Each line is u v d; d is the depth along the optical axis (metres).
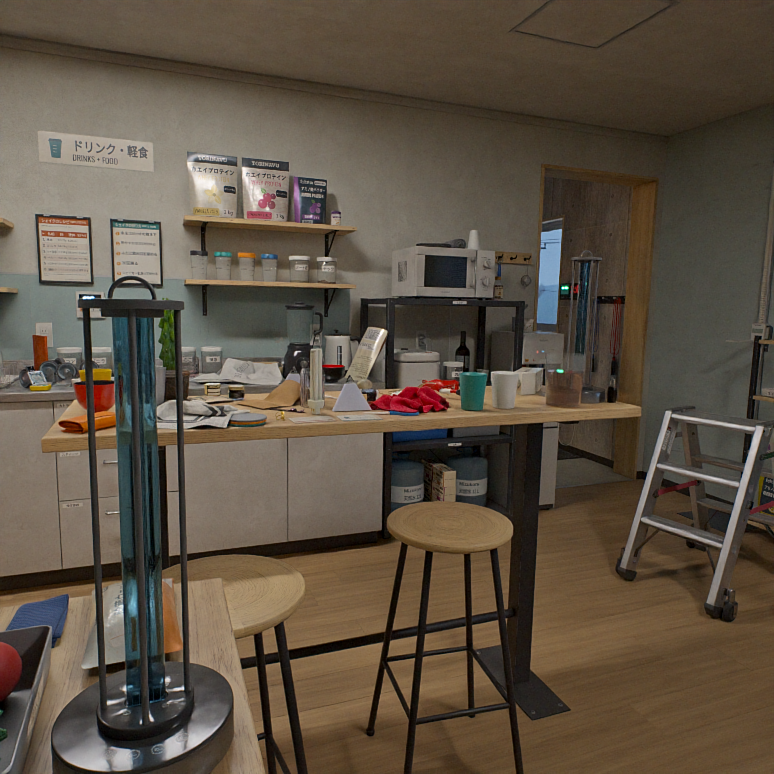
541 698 1.876
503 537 1.418
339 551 2.982
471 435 3.353
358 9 2.399
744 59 2.803
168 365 1.622
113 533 2.575
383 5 2.363
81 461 2.493
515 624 1.924
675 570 2.836
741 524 2.412
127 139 2.917
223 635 0.759
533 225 3.780
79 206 2.882
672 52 2.742
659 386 4.193
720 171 3.691
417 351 3.222
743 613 2.442
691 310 3.922
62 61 2.781
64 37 2.705
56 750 0.513
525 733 1.728
